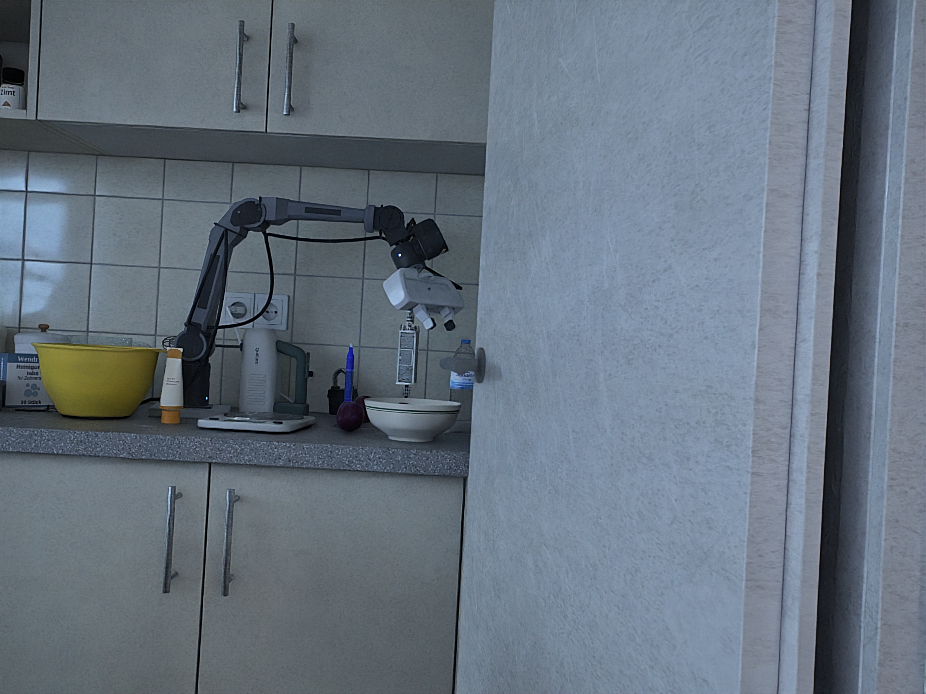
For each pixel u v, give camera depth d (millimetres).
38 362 1835
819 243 547
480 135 1749
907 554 524
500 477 1189
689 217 662
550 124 1043
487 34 1749
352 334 2079
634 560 730
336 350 2080
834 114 547
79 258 2093
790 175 561
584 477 860
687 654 629
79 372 1617
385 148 1841
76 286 2093
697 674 613
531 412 1056
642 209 753
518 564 1077
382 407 1545
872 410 547
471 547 1343
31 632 1517
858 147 620
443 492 1502
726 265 602
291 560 1507
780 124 559
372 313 2078
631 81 794
